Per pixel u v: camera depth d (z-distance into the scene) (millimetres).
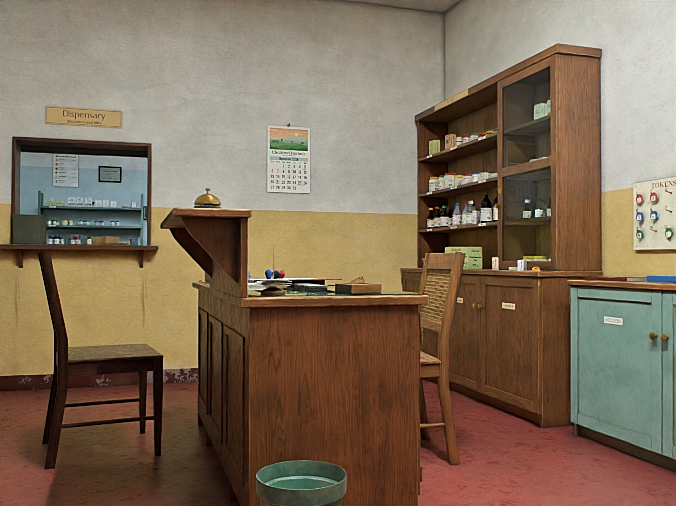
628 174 3345
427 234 5168
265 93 4882
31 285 4382
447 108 4733
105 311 4522
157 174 4639
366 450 2089
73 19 4482
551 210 3489
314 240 4983
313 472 1927
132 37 4599
